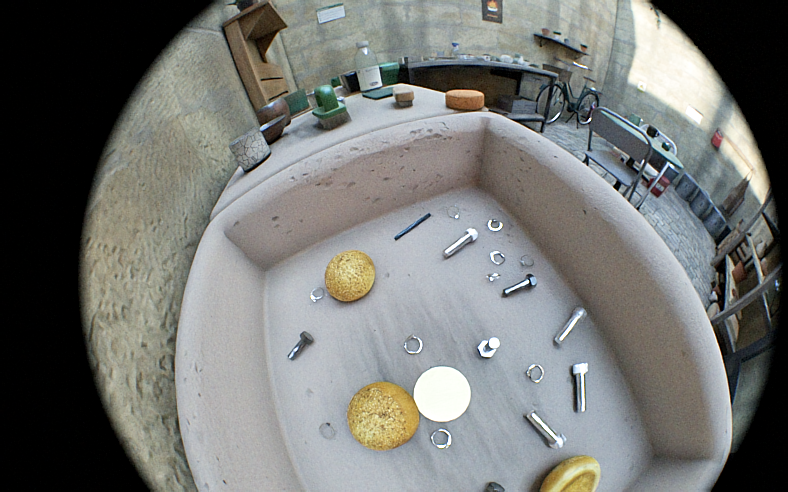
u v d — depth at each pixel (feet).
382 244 0.971
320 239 0.994
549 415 0.548
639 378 0.467
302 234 0.910
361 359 0.707
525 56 4.686
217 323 0.481
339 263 0.786
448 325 0.754
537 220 0.830
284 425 0.563
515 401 0.593
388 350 0.720
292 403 0.615
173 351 0.310
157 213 0.299
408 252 0.934
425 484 0.465
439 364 0.684
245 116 1.081
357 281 0.764
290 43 2.213
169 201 0.371
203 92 0.398
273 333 0.770
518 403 0.588
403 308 0.800
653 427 0.354
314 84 3.781
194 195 0.557
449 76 5.151
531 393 0.599
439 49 4.115
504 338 0.711
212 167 0.710
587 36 3.146
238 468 0.245
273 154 0.886
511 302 0.778
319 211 0.860
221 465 0.197
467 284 0.833
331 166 0.725
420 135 0.784
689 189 4.007
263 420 0.485
